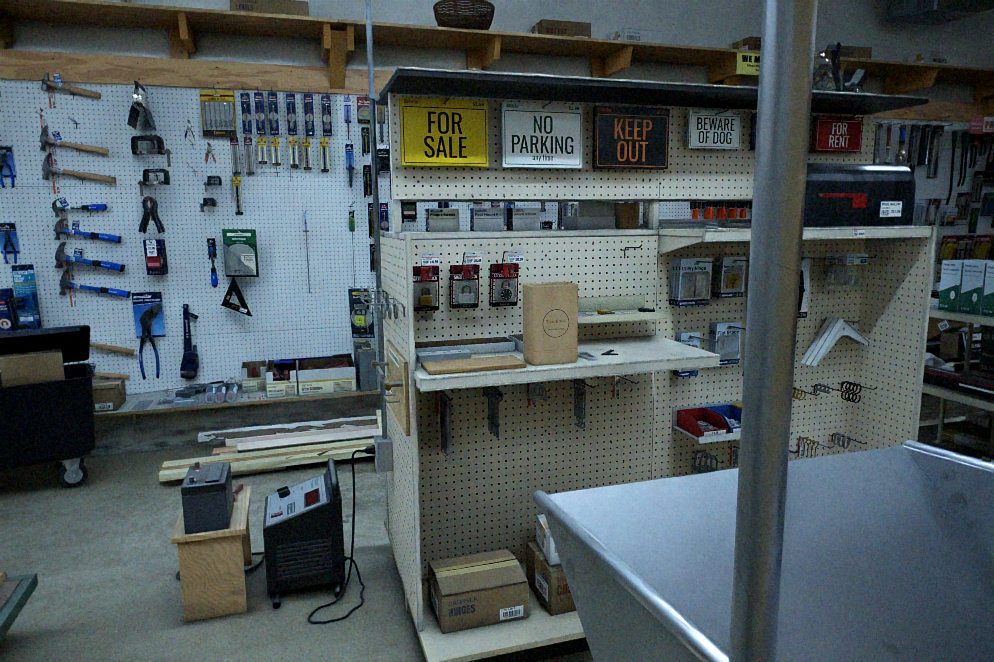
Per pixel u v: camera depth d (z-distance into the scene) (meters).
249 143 3.936
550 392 2.219
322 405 4.033
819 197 2.164
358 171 4.182
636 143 2.134
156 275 3.932
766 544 0.101
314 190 4.122
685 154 2.236
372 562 2.528
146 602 2.276
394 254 1.946
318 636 2.081
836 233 2.136
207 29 3.807
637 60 4.657
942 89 5.500
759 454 0.099
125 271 3.880
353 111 4.120
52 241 3.750
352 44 3.802
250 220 4.039
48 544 2.693
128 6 3.391
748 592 0.103
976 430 3.535
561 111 2.045
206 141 3.905
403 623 2.144
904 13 4.864
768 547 0.101
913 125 5.373
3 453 3.046
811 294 2.475
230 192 3.983
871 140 2.452
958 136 5.559
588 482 2.313
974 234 5.772
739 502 0.104
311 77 4.002
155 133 3.821
